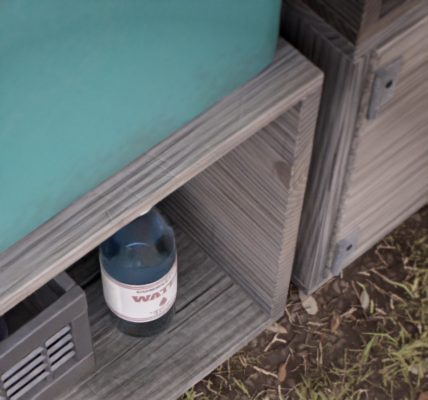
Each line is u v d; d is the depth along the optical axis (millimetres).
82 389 1082
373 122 912
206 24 706
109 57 662
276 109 792
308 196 1003
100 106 693
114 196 761
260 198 963
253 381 1099
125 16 643
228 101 792
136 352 1098
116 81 685
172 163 771
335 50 830
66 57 634
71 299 963
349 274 1146
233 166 966
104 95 687
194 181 1050
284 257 1011
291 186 908
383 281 1142
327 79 863
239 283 1116
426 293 1136
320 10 813
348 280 1143
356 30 794
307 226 1041
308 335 1119
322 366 1105
